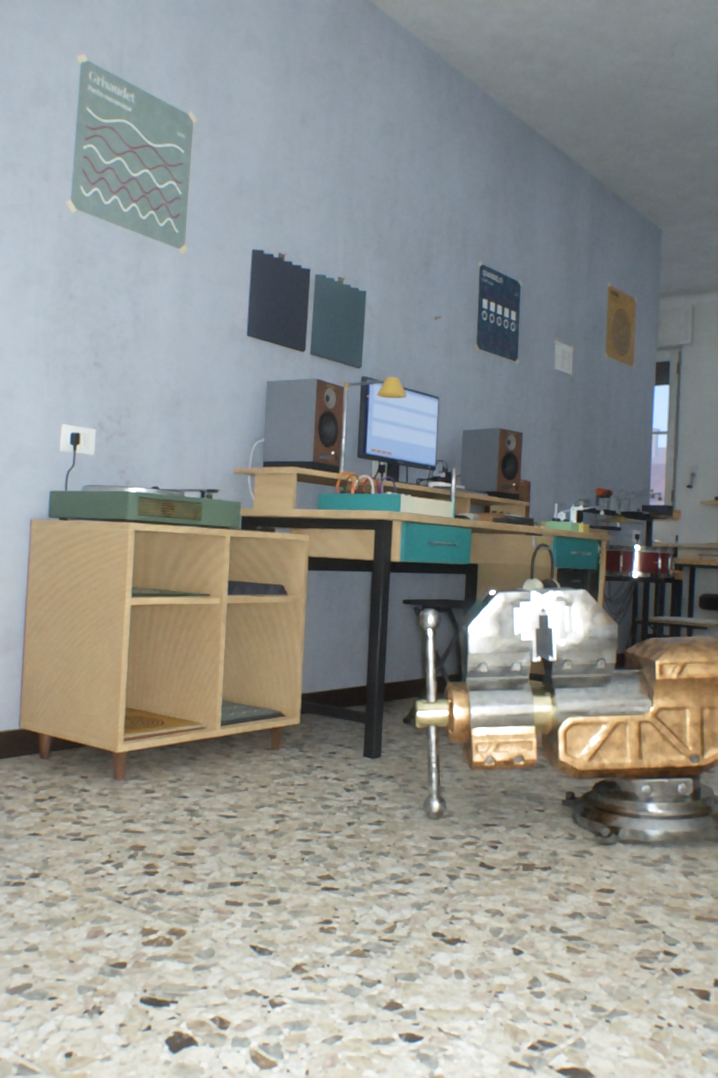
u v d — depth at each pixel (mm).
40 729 2683
